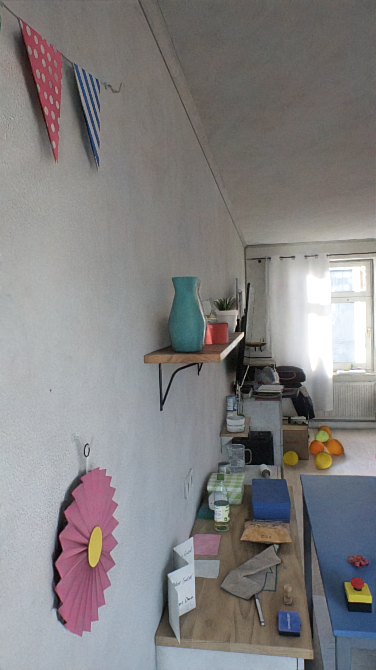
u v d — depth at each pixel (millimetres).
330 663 2146
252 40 1687
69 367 853
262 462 3775
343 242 6963
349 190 3947
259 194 3976
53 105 755
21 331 691
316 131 2587
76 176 906
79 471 885
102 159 1052
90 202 974
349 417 6973
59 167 832
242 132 2563
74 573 794
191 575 1497
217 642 1353
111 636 1034
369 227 5889
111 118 1121
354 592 1448
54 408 790
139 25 1397
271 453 3761
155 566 1426
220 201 3695
